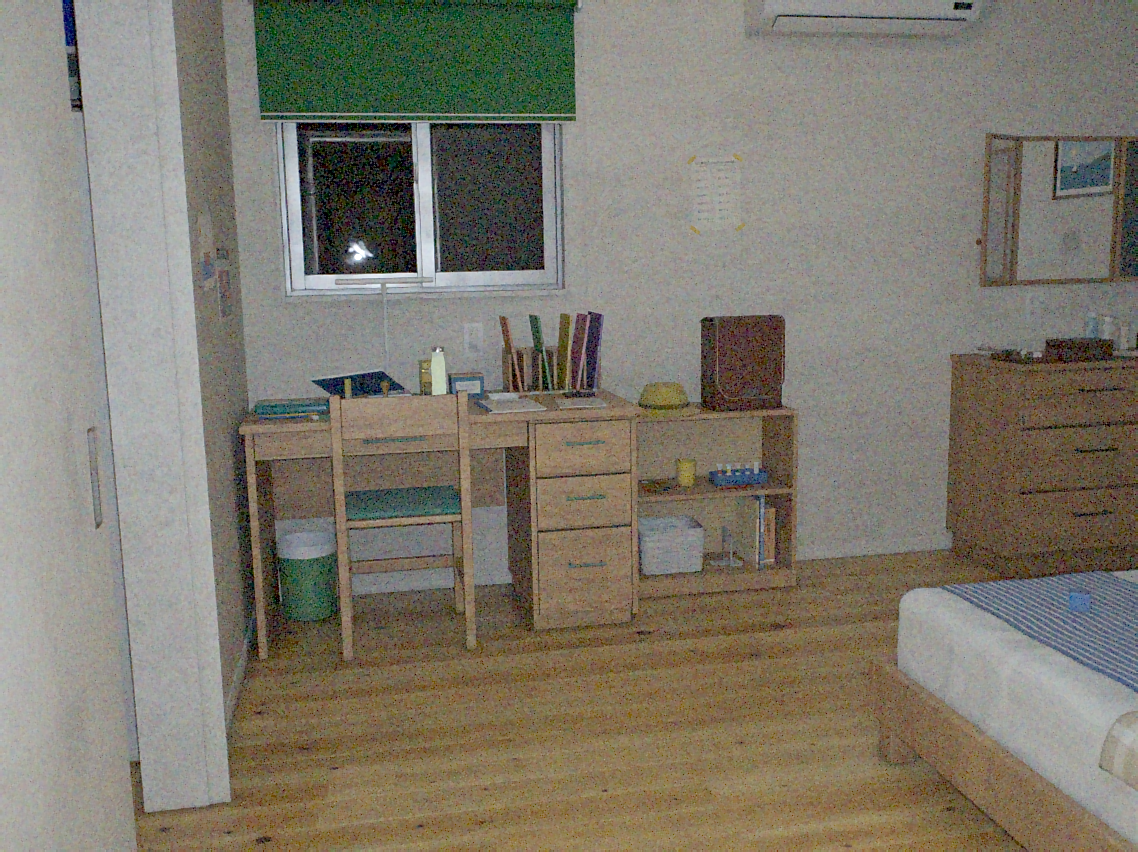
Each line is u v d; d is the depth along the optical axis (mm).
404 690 2932
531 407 3260
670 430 3909
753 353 3653
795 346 3962
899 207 3958
